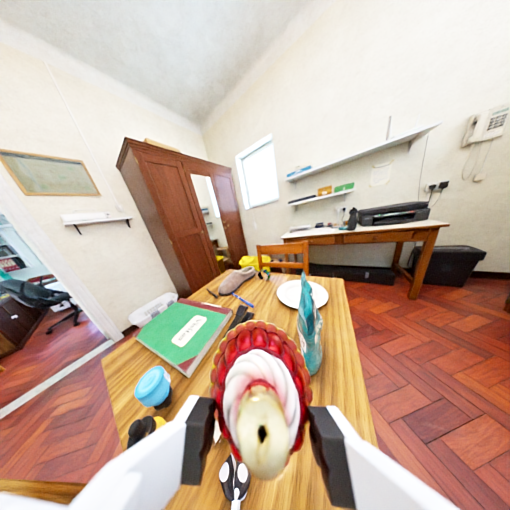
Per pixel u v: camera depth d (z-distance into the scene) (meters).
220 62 1.431
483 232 1.117
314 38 1.218
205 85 1.632
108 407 0.876
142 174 1.176
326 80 1.279
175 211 1.445
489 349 0.736
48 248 1.093
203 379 0.296
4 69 0.921
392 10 0.961
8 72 0.933
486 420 0.533
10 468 0.697
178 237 1.474
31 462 0.703
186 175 1.531
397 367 0.752
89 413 0.865
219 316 0.448
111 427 0.773
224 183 2.084
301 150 1.614
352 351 0.285
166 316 0.516
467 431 0.520
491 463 0.453
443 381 0.661
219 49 1.320
